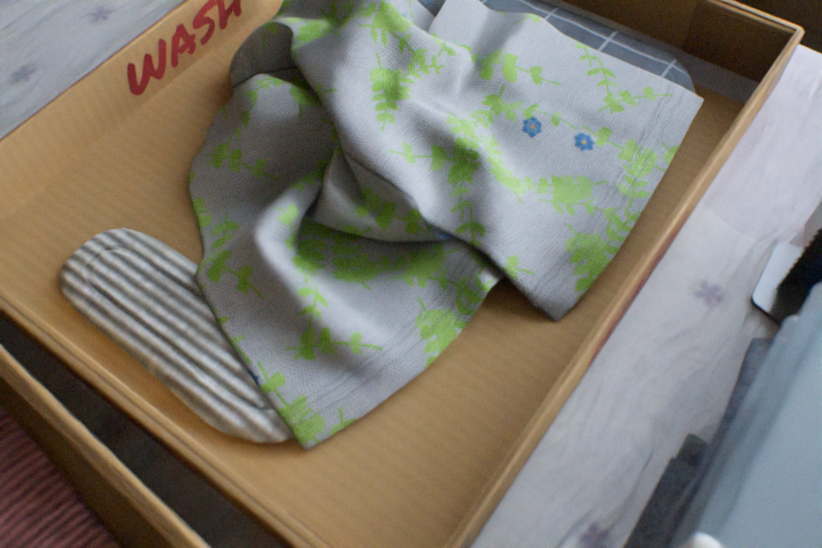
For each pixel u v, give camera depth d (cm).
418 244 40.0
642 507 33.5
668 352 37.5
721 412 35.8
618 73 44.6
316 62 41.1
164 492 34.5
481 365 36.9
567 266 38.3
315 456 34.7
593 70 44.8
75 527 31.9
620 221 39.1
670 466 31.3
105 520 33.4
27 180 42.7
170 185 43.6
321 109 40.7
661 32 48.2
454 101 43.4
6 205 42.4
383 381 35.6
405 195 38.0
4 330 39.3
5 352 33.4
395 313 37.2
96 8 52.4
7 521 32.4
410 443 34.9
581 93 43.8
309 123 40.7
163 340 37.2
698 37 46.7
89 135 44.8
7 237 41.9
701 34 46.4
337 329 35.8
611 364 37.2
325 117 40.7
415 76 40.9
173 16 45.5
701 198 41.9
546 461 34.7
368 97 40.3
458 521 32.9
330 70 40.2
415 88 40.9
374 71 41.0
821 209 38.9
